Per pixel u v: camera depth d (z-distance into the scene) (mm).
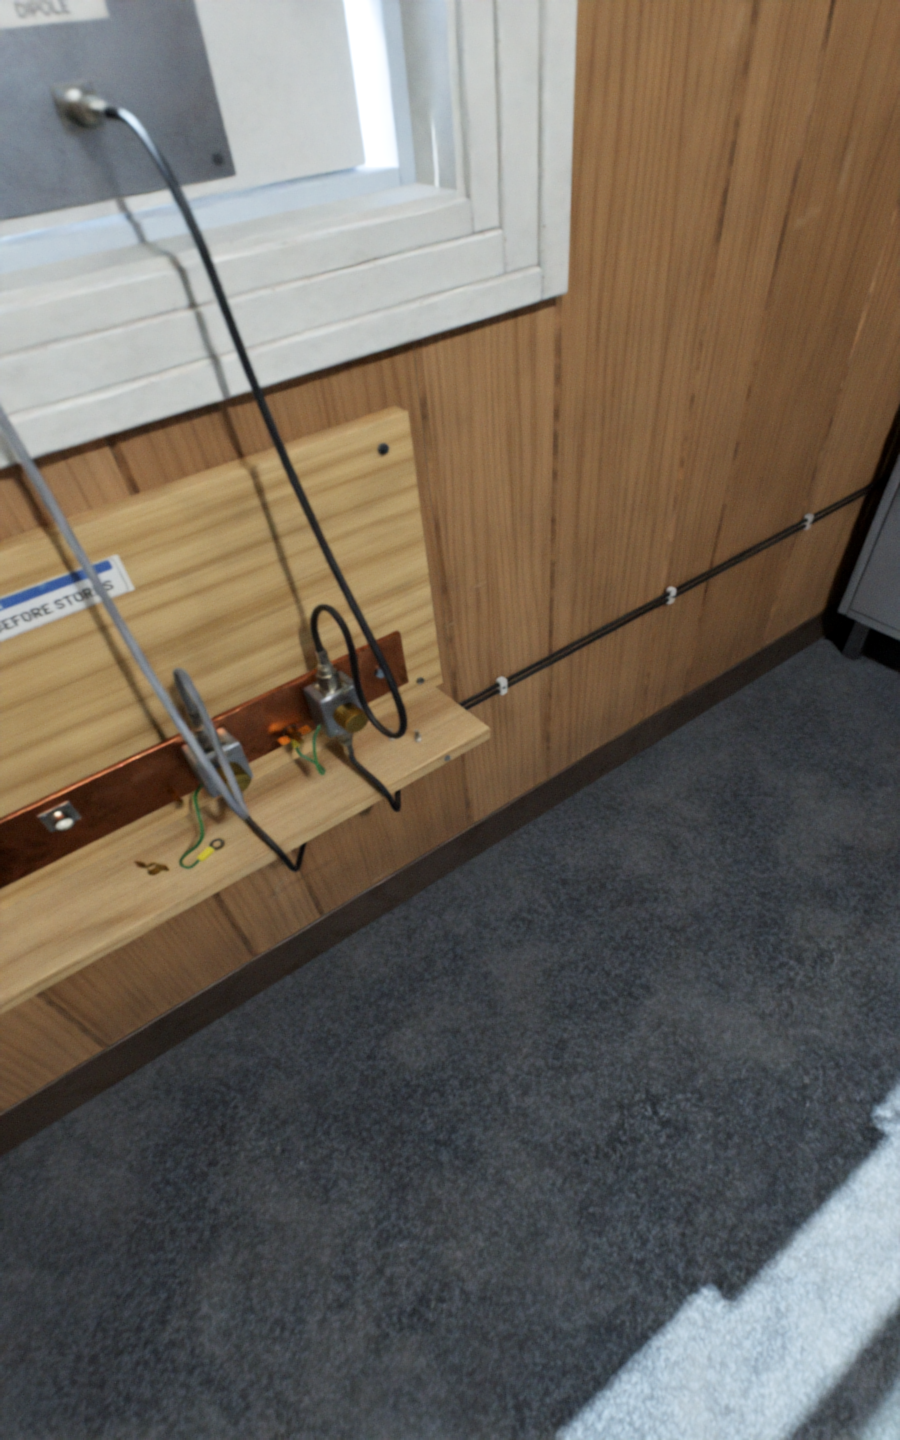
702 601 1211
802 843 1239
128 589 602
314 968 1139
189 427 575
